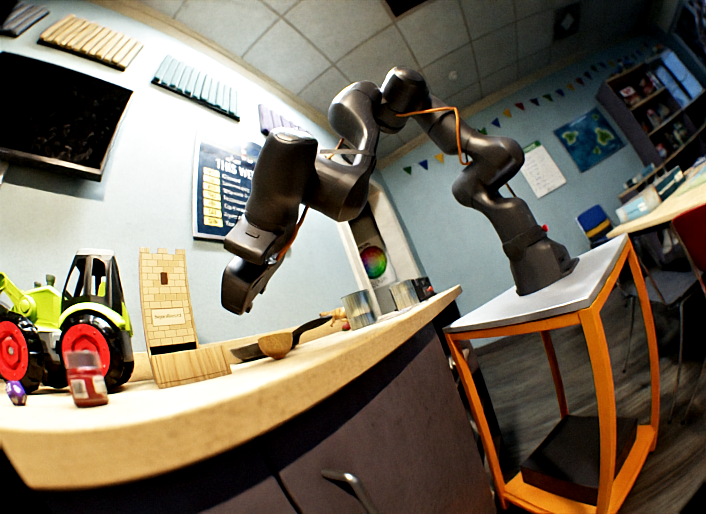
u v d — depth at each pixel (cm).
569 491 19.7
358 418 21.2
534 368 131.9
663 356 40.3
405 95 53.6
